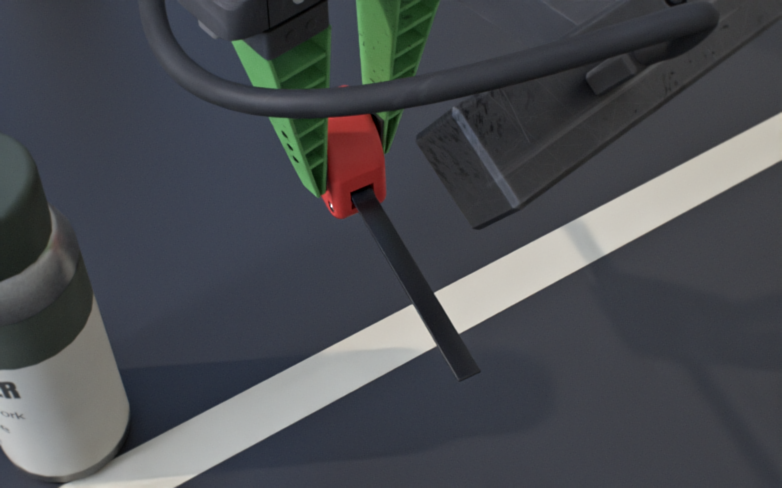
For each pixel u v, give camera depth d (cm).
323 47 39.3
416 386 59.7
